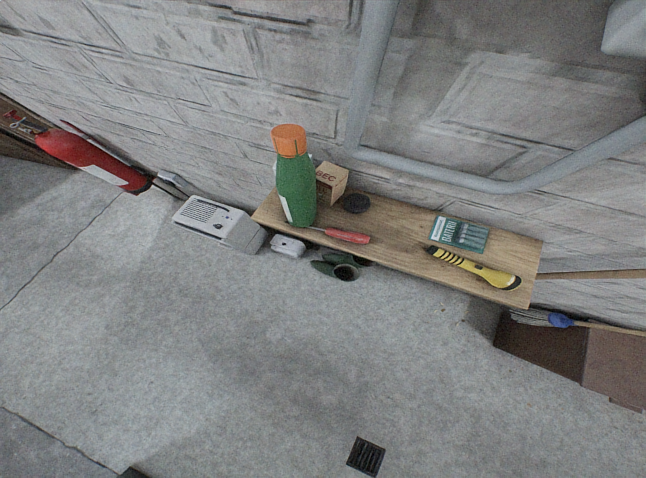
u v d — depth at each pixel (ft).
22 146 4.473
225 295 4.183
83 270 4.467
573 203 0.989
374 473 3.155
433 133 0.885
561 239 1.296
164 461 3.283
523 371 3.563
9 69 1.656
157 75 1.132
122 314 4.113
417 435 3.301
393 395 3.499
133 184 3.280
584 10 0.455
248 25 0.730
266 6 0.655
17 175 5.470
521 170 0.909
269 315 4.019
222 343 3.868
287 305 4.076
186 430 3.416
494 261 1.313
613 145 0.594
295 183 0.914
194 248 4.570
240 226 3.156
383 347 3.761
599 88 0.569
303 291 4.163
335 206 1.491
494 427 3.307
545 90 0.613
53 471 3.281
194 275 4.351
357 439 3.305
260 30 0.732
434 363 3.647
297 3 0.620
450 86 0.693
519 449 3.202
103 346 3.914
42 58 1.355
